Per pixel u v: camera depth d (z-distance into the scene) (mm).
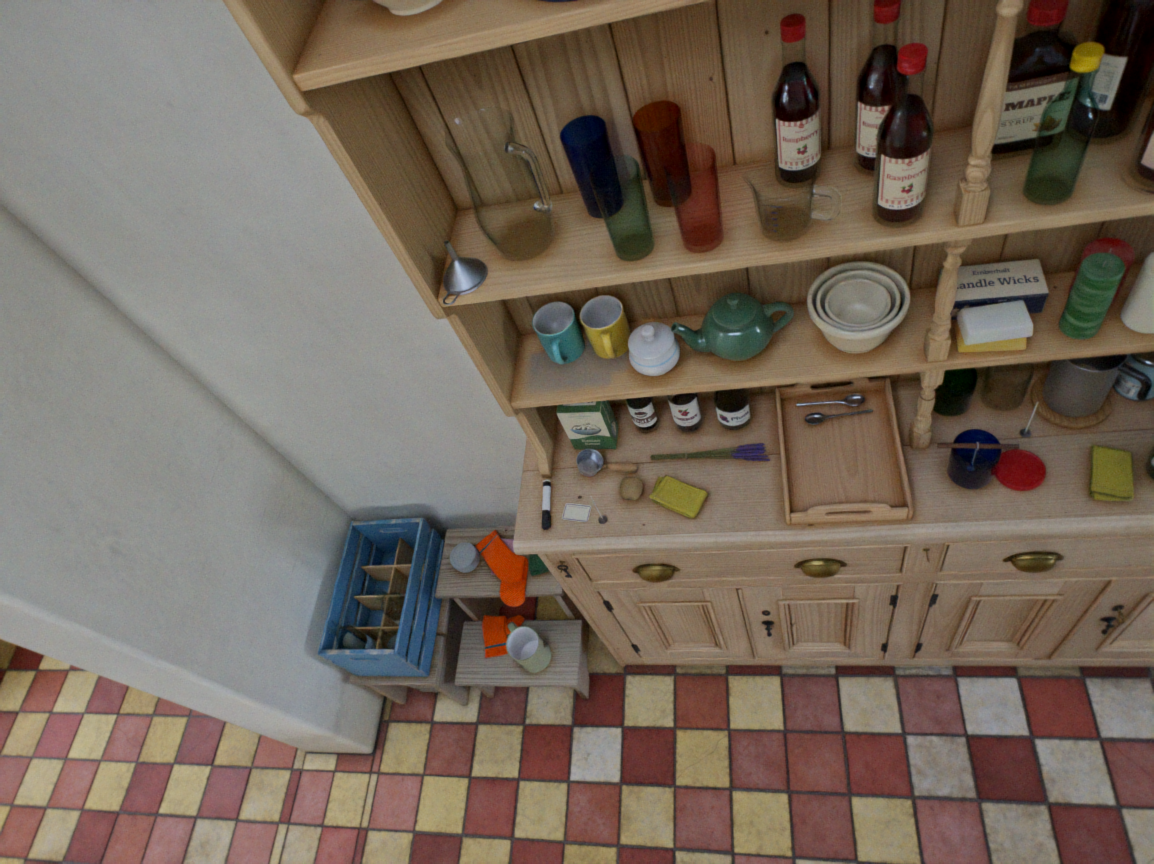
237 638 1901
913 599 1765
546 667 2233
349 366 1749
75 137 1265
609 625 2090
